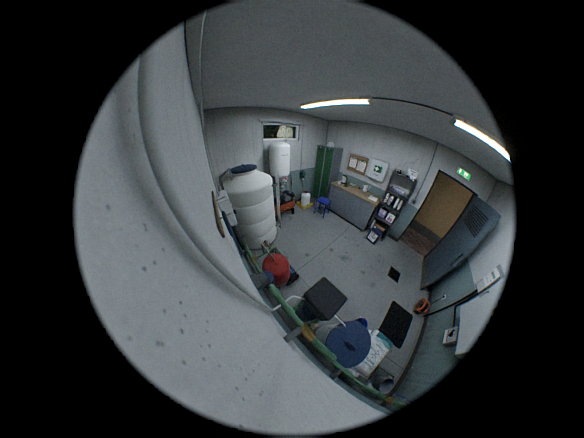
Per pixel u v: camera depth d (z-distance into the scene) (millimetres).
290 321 1189
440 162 996
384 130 1683
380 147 1942
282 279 1283
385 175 2108
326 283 608
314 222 2922
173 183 58
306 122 2300
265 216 1843
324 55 300
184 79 101
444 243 1154
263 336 144
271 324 300
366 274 1743
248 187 1444
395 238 2344
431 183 1294
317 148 2908
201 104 432
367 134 2034
